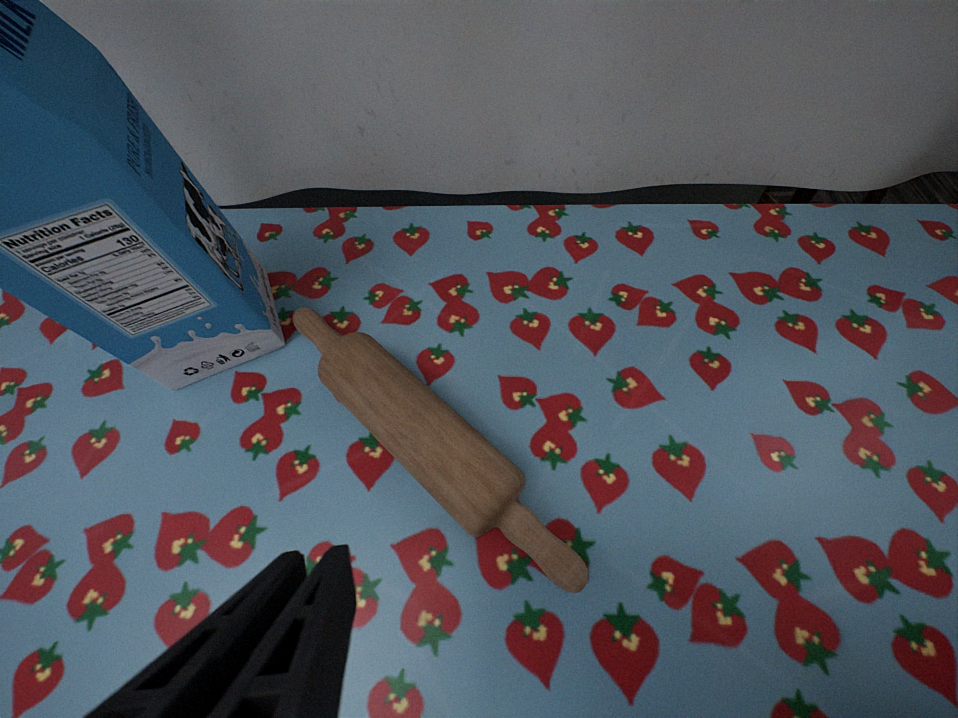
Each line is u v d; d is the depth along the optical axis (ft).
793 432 0.795
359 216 1.167
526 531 0.640
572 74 0.904
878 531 0.700
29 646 0.671
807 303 0.945
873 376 0.845
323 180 1.217
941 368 0.847
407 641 0.654
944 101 0.912
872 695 0.591
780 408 0.820
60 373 0.946
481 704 0.610
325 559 0.276
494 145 1.065
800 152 1.060
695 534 0.713
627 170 1.114
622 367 0.884
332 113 1.024
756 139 1.045
